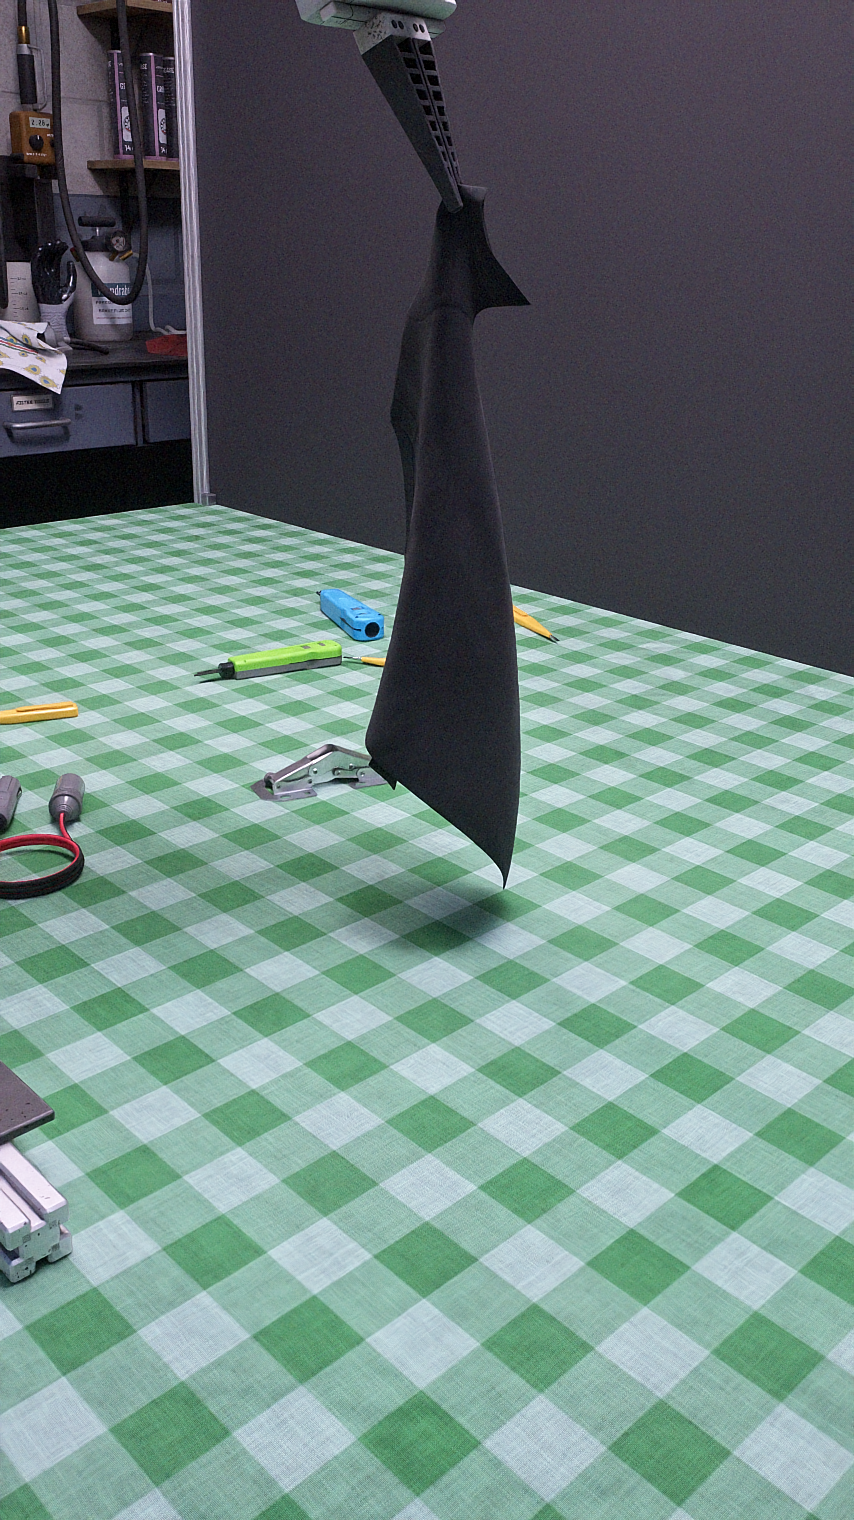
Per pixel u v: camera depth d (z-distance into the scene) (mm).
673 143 1392
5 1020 757
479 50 1549
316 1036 749
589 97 1454
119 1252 588
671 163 1400
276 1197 624
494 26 1525
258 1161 648
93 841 978
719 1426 510
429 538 773
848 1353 545
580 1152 660
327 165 1783
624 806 1062
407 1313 559
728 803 1073
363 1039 748
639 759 1159
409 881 931
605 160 1459
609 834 1012
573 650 1458
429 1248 595
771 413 1386
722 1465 494
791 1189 638
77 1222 605
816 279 1313
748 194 1344
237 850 970
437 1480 485
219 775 1102
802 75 1273
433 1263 587
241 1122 676
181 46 1917
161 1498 475
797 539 1400
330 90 1744
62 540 1900
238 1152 654
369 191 1738
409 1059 731
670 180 1406
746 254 1362
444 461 764
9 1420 504
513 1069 724
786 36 1275
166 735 1185
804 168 1294
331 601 1533
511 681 808
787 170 1307
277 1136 666
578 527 1617
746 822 1039
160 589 1658
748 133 1328
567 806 1059
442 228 744
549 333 1576
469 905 900
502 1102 697
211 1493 477
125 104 3088
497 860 834
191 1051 733
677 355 1453
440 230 745
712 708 1289
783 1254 597
